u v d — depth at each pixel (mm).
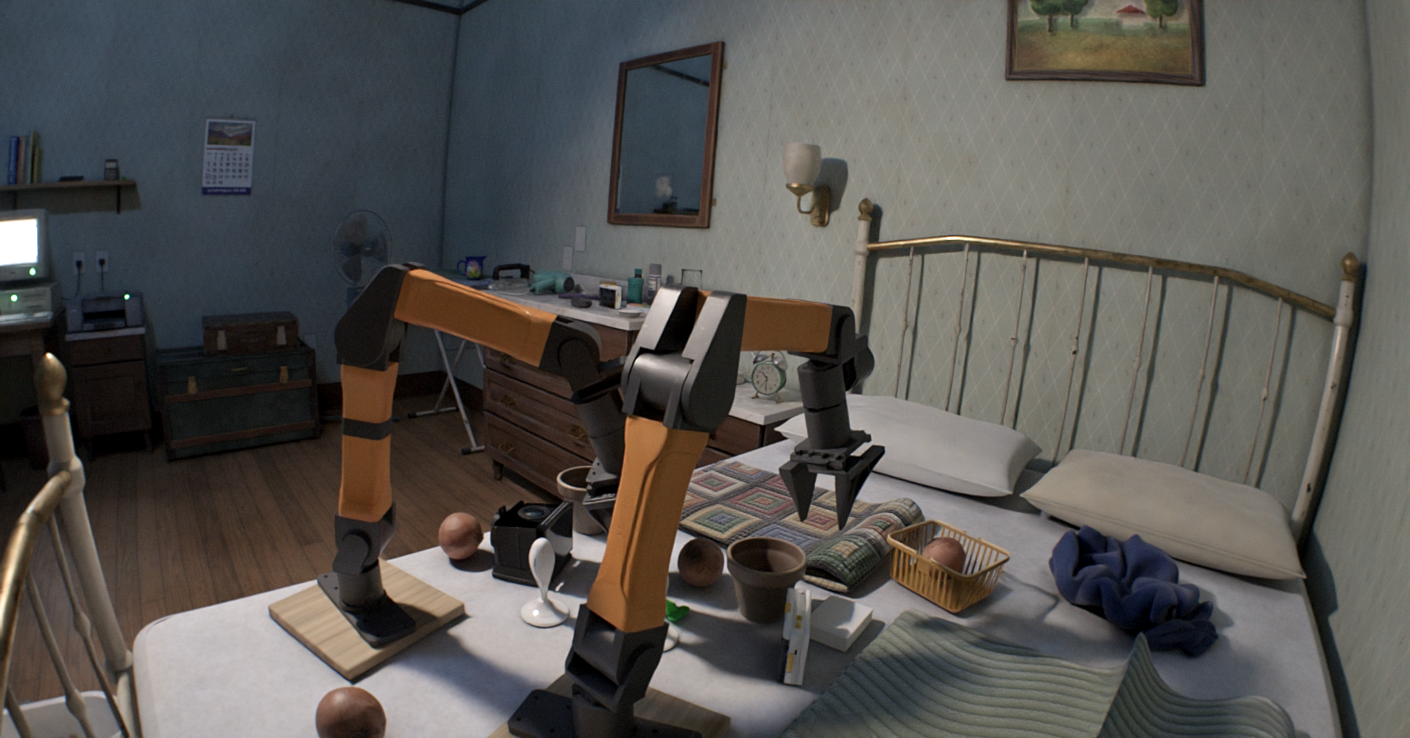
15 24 1578
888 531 1078
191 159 2616
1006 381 1680
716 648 788
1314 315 1156
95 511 1767
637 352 581
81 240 2202
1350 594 797
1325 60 1035
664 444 543
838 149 2009
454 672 671
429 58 3598
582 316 2131
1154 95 1358
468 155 3654
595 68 2779
